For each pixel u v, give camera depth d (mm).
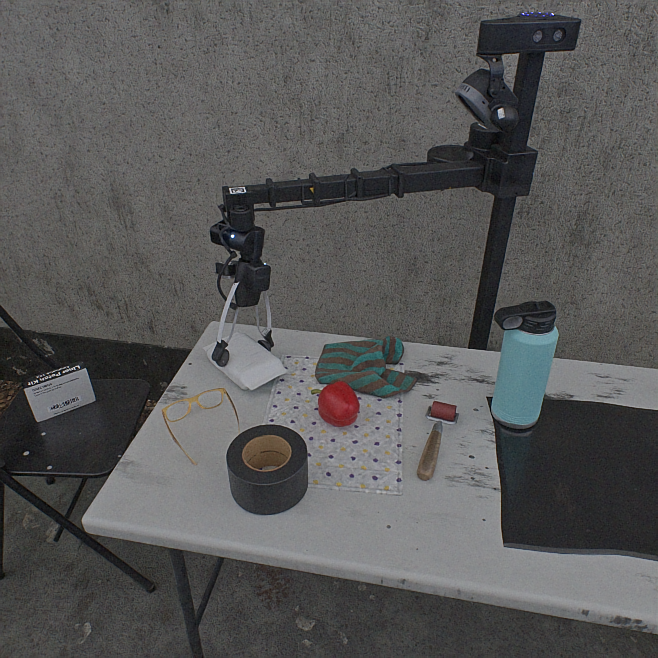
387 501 941
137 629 1498
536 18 1001
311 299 1856
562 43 997
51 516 1412
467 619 1518
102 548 1492
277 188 1129
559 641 1469
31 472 1364
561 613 804
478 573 832
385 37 1385
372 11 1359
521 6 1296
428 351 1291
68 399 1524
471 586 818
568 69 1348
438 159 1270
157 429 1083
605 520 908
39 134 1710
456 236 1638
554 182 1500
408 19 1354
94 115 1642
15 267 2022
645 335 1699
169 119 1606
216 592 1583
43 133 1706
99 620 1518
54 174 1778
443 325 1815
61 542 1718
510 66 1368
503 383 1043
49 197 1829
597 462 1010
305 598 1568
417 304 1790
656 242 1537
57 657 1439
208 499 945
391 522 907
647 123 1380
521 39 974
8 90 1650
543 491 956
